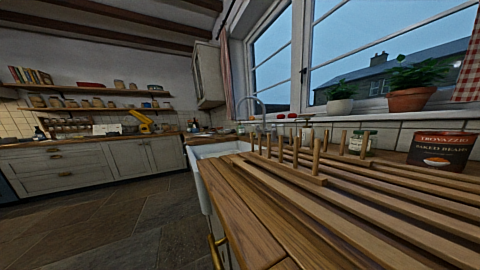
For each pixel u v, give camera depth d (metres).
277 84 1.111
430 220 0.128
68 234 1.009
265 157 0.325
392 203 0.153
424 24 0.449
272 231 0.146
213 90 1.464
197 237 0.926
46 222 1.153
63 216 1.221
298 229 0.153
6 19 1.310
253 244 0.132
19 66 1.450
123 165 1.759
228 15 1.123
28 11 1.304
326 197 0.173
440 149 0.260
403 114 0.390
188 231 0.981
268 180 0.226
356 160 0.280
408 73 0.385
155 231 0.996
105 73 1.904
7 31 1.489
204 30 1.679
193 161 0.539
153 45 1.849
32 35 1.567
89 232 1.018
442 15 0.415
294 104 0.968
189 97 2.459
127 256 0.814
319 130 0.652
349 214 0.173
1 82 1.531
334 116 0.566
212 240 0.199
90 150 1.578
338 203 0.160
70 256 0.833
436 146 0.263
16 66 1.563
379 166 0.264
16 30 1.513
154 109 2.068
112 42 1.840
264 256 0.120
